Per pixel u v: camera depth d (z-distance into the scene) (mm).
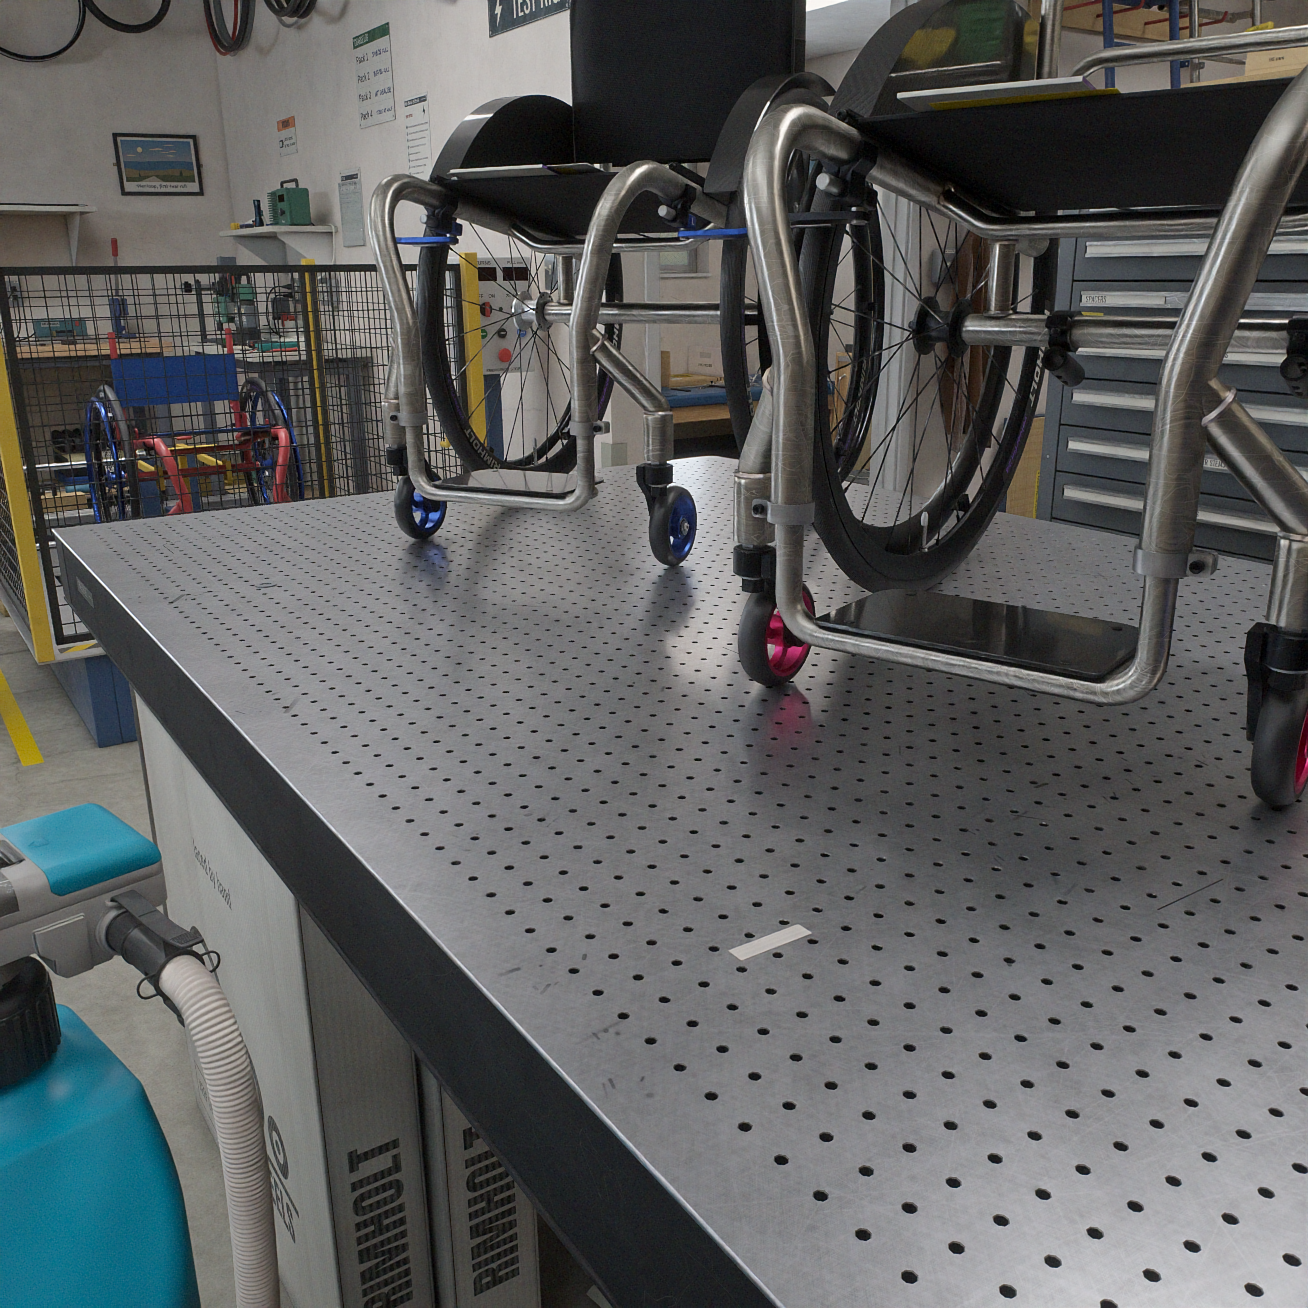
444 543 1670
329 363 4553
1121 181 1083
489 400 3751
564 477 1565
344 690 1087
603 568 1521
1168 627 763
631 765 916
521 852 781
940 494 1459
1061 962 651
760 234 865
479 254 4041
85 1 5535
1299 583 749
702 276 7922
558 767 914
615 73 1813
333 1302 1272
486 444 3586
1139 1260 456
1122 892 723
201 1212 1617
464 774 903
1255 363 2301
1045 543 1631
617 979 640
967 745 947
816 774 896
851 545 1220
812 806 843
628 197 1341
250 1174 753
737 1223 476
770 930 686
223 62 5963
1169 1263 454
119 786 2967
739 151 1482
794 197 1752
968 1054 576
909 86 1074
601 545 1648
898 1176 499
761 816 828
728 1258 470
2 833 843
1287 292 2255
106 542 1699
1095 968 645
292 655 1188
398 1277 1287
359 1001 1175
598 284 1361
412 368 1503
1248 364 2313
